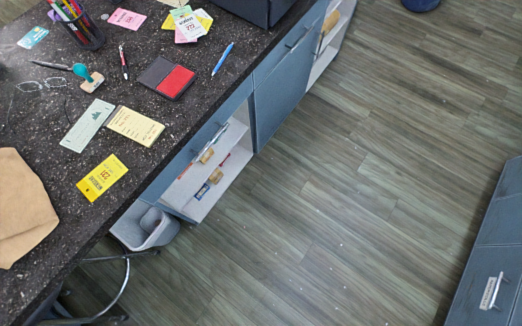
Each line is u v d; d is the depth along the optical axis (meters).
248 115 1.092
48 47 0.753
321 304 1.313
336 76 1.855
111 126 0.644
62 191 0.591
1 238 0.533
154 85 0.699
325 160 1.610
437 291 1.337
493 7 2.119
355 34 2.010
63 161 0.618
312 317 1.292
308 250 1.411
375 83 1.833
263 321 1.285
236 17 0.800
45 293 0.530
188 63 0.731
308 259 1.394
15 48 0.751
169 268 1.376
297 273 1.368
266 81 0.984
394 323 1.283
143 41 0.763
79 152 0.627
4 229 0.535
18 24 0.787
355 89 1.813
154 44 0.758
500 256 1.141
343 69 1.879
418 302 1.317
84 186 0.593
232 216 1.480
